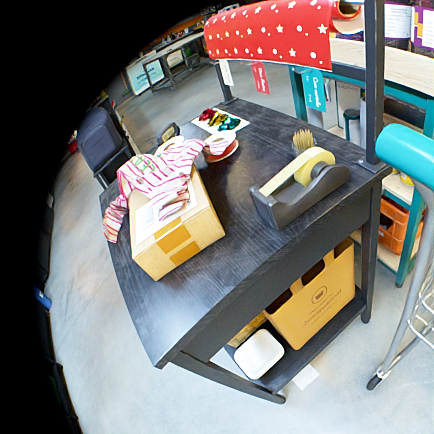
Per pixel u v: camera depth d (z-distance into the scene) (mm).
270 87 2246
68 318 1184
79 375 1010
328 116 1849
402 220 950
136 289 378
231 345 862
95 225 1555
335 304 877
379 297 1179
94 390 980
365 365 1055
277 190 412
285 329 719
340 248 783
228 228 419
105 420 909
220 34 370
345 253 702
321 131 528
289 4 243
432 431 922
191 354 405
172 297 368
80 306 1222
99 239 1472
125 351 1091
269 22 286
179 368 1060
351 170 464
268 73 2498
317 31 262
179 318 353
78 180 2053
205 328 397
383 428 942
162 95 2825
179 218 343
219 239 410
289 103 2008
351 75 338
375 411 973
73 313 1200
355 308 945
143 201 375
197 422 953
